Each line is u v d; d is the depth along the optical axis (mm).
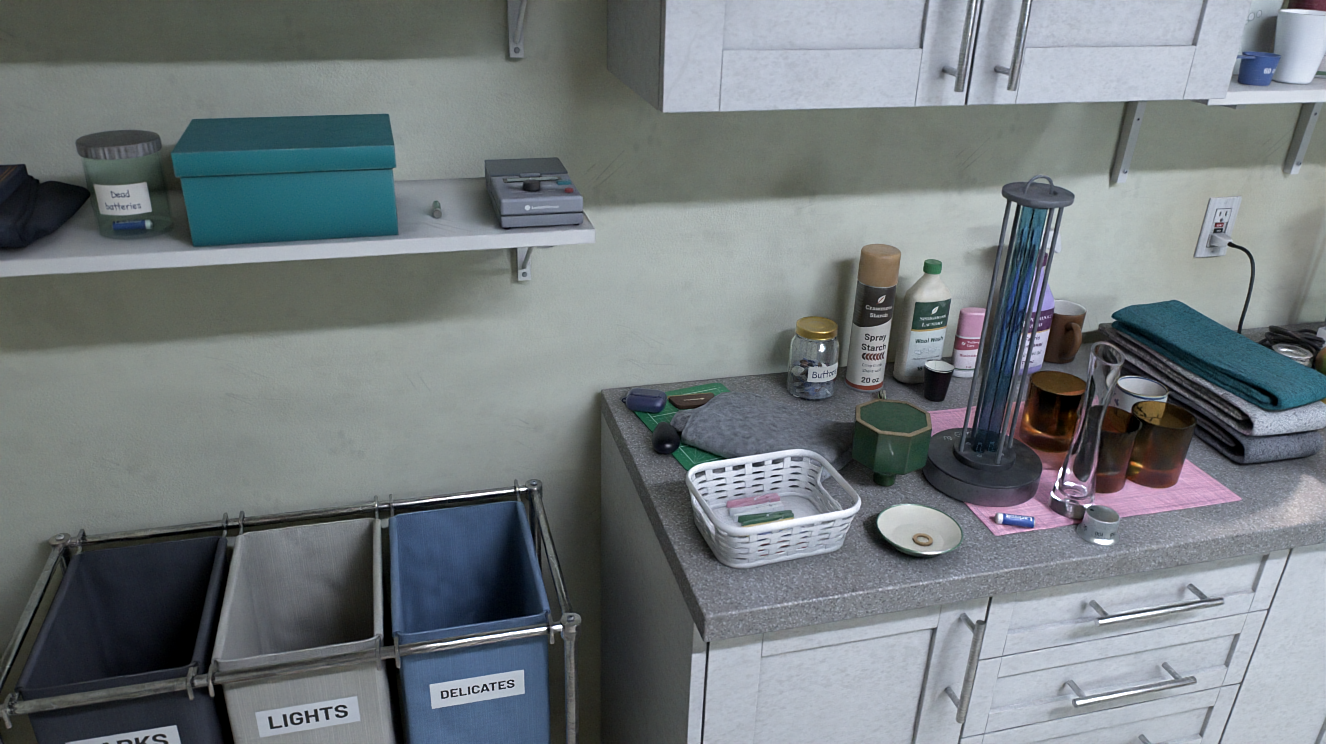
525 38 1391
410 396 1581
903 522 1308
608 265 1571
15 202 1188
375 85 1367
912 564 1240
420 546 1619
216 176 1124
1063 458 1480
